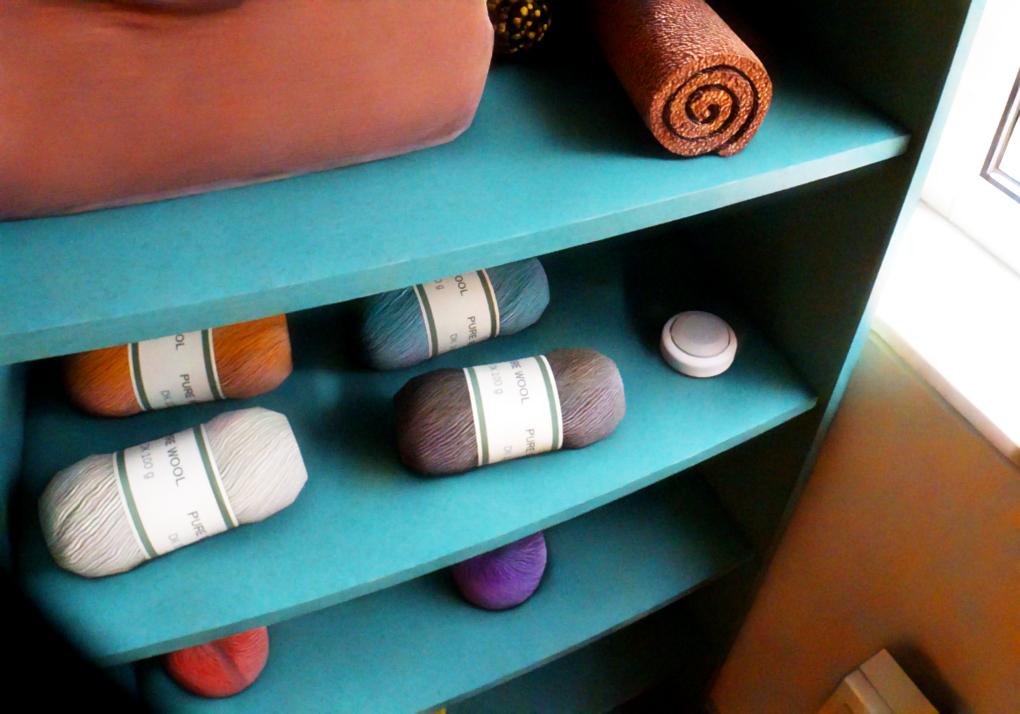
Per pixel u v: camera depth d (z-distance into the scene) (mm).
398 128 382
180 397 462
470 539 453
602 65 541
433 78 382
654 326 680
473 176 395
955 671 568
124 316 257
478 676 563
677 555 722
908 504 614
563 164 421
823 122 519
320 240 325
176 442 396
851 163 497
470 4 390
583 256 751
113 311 256
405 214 356
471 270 351
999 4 720
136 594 349
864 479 661
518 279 613
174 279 281
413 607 610
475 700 729
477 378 506
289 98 335
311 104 343
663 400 601
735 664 901
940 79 504
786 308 664
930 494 591
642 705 960
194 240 304
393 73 365
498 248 356
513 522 473
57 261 269
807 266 635
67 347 246
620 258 759
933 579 590
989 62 734
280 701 492
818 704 745
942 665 582
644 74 431
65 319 244
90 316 250
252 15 312
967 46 497
